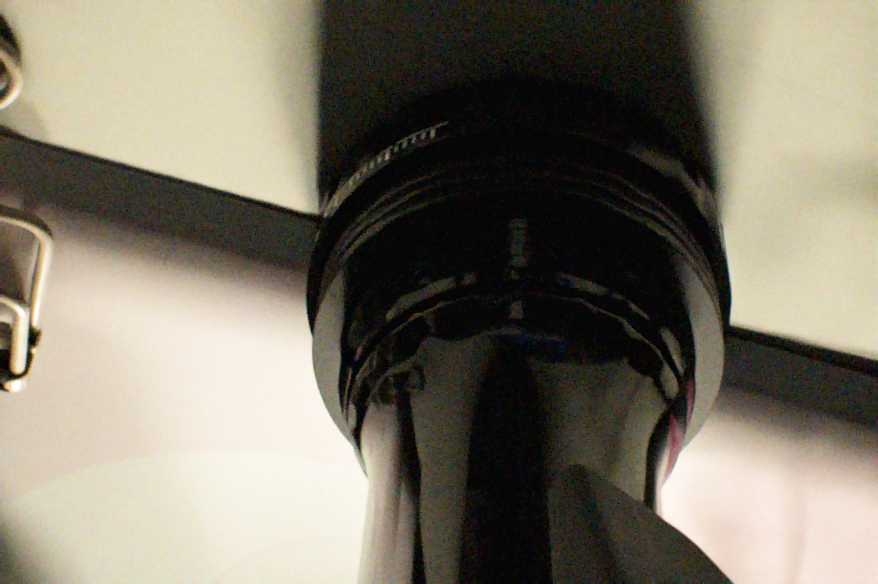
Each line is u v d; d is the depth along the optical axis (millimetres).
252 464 210
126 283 192
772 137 175
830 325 191
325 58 171
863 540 212
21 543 222
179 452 209
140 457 210
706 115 173
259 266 189
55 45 172
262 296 192
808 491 207
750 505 209
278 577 224
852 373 194
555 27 168
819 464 204
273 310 193
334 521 216
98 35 171
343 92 174
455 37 169
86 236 188
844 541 212
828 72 169
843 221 181
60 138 179
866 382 195
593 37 168
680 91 172
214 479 212
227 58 172
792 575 217
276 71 173
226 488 213
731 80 171
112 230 187
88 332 197
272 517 216
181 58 172
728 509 210
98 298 193
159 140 179
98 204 185
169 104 176
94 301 194
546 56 170
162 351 198
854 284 187
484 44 169
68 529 220
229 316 194
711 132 175
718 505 210
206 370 200
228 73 173
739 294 189
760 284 188
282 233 186
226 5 168
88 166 181
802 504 209
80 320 196
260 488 213
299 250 187
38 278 186
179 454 209
